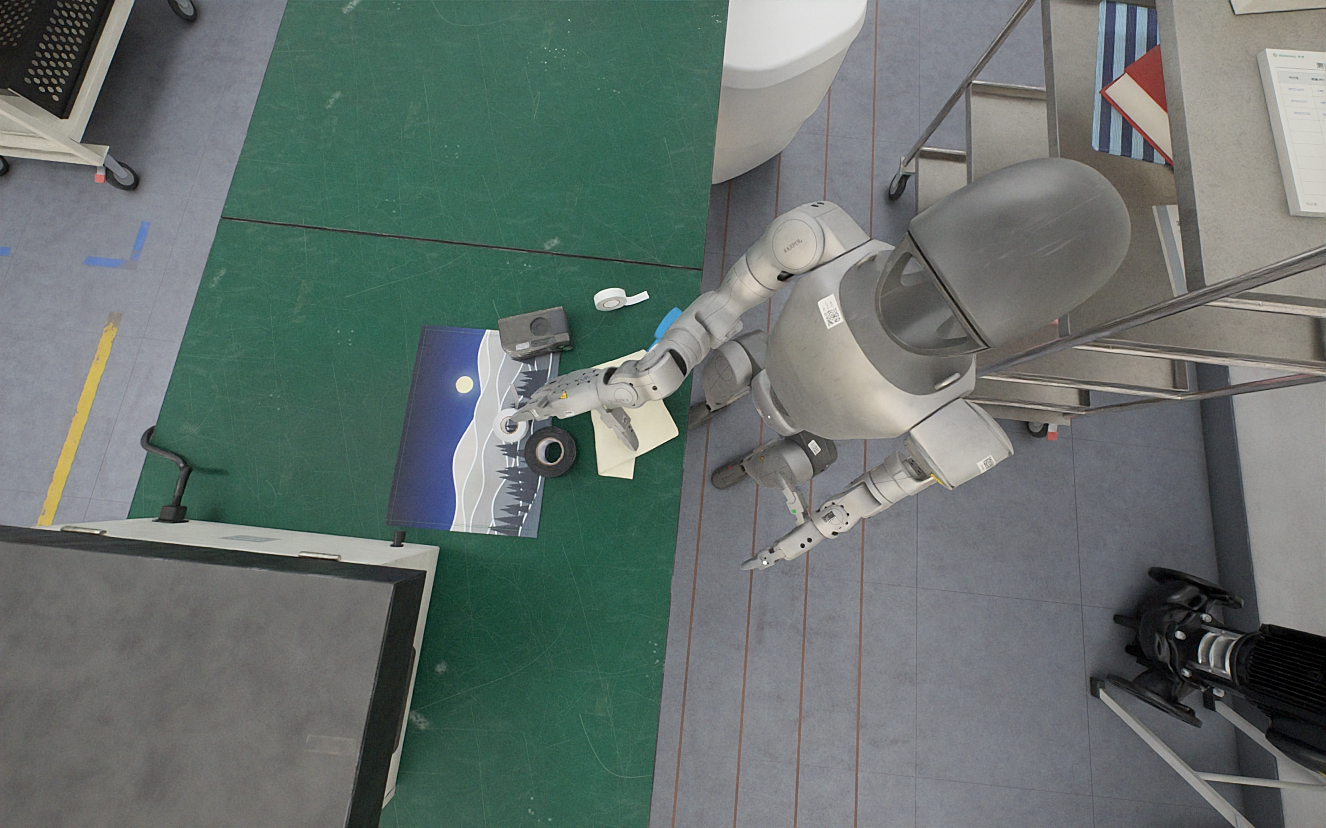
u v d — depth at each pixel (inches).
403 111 33.55
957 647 57.18
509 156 33.06
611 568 28.11
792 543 29.58
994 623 57.78
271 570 18.98
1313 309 25.54
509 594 27.72
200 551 20.69
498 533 28.25
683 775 54.01
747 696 55.68
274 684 18.20
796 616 57.45
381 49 34.47
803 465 33.15
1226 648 47.15
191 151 67.31
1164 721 56.14
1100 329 30.90
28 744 17.65
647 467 29.26
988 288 10.61
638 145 33.44
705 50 35.05
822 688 56.01
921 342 14.74
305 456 28.95
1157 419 63.01
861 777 54.36
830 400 20.27
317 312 30.66
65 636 18.35
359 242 31.63
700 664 56.22
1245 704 55.40
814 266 19.24
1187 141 27.14
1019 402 57.70
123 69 69.56
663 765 54.15
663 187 32.87
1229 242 26.87
